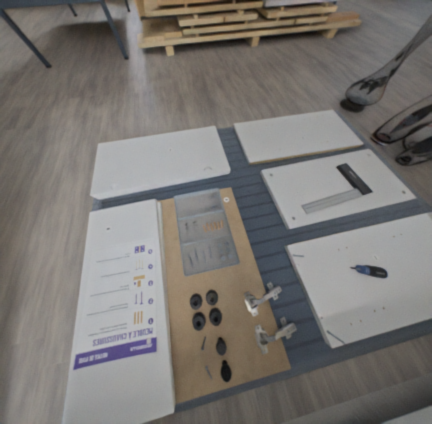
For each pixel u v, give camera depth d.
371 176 0.420
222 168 0.418
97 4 1.223
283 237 0.363
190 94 0.643
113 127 0.553
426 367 0.264
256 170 0.453
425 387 0.253
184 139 0.470
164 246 0.353
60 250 0.359
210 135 0.477
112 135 0.534
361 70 0.717
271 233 0.368
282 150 0.467
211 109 0.595
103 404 0.222
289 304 0.303
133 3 1.225
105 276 0.297
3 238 0.373
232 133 0.526
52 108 0.608
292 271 0.330
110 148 0.456
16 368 0.269
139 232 0.336
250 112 0.584
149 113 0.588
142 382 0.232
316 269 0.316
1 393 0.255
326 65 0.742
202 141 0.465
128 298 0.280
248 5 0.727
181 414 0.243
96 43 0.885
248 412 0.243
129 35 0.933
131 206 0.365
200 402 0.245
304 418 0.239
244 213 0.392
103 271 0.301
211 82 0.683
